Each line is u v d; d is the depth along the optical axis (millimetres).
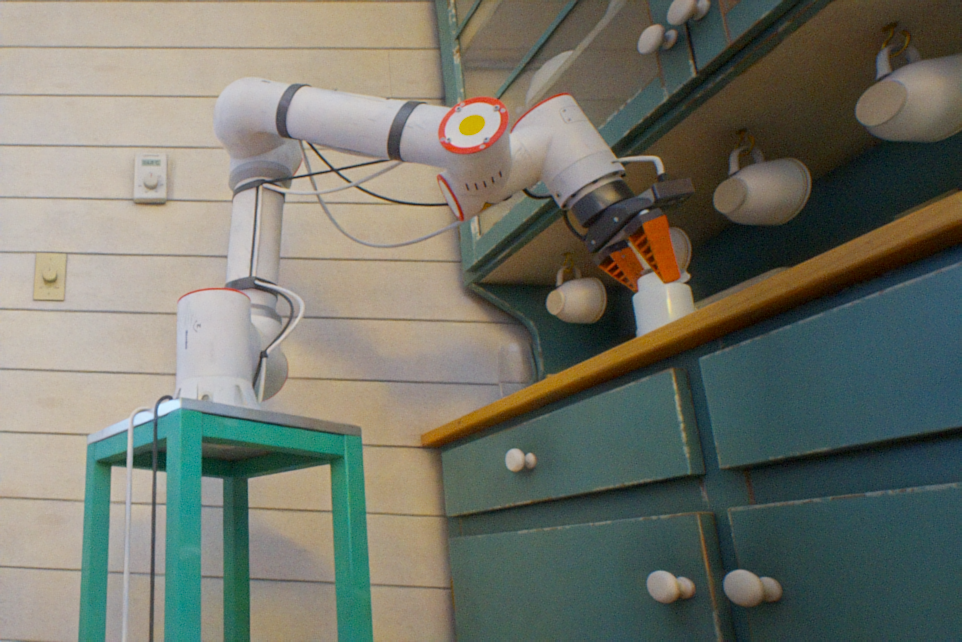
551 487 969
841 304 607
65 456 1397
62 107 1607
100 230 1522
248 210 1182
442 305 1439
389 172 1523
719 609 702
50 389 1435
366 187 1517
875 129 731
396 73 1586
